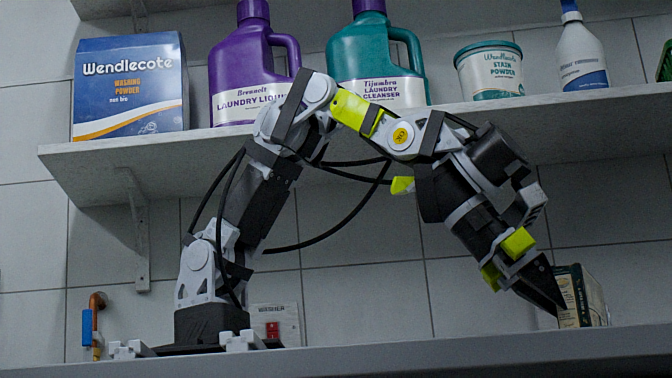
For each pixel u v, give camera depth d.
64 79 2.315
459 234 1.412
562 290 1.359
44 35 2.382
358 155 1.998
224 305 1.561
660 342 1.247
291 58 2.096
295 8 2.295
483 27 2.196
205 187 2.108
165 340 2.034
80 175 2.054
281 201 1.628
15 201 2.216
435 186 1.425
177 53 2.130
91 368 1.356
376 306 1.989
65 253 2.146
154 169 2.036
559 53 1.975
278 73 2.231
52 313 2.098
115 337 2.054
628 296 1.915
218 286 1.594
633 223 1.968
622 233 1.964
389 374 1.289
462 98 2.133
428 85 2.045
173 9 2.345
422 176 1.432
